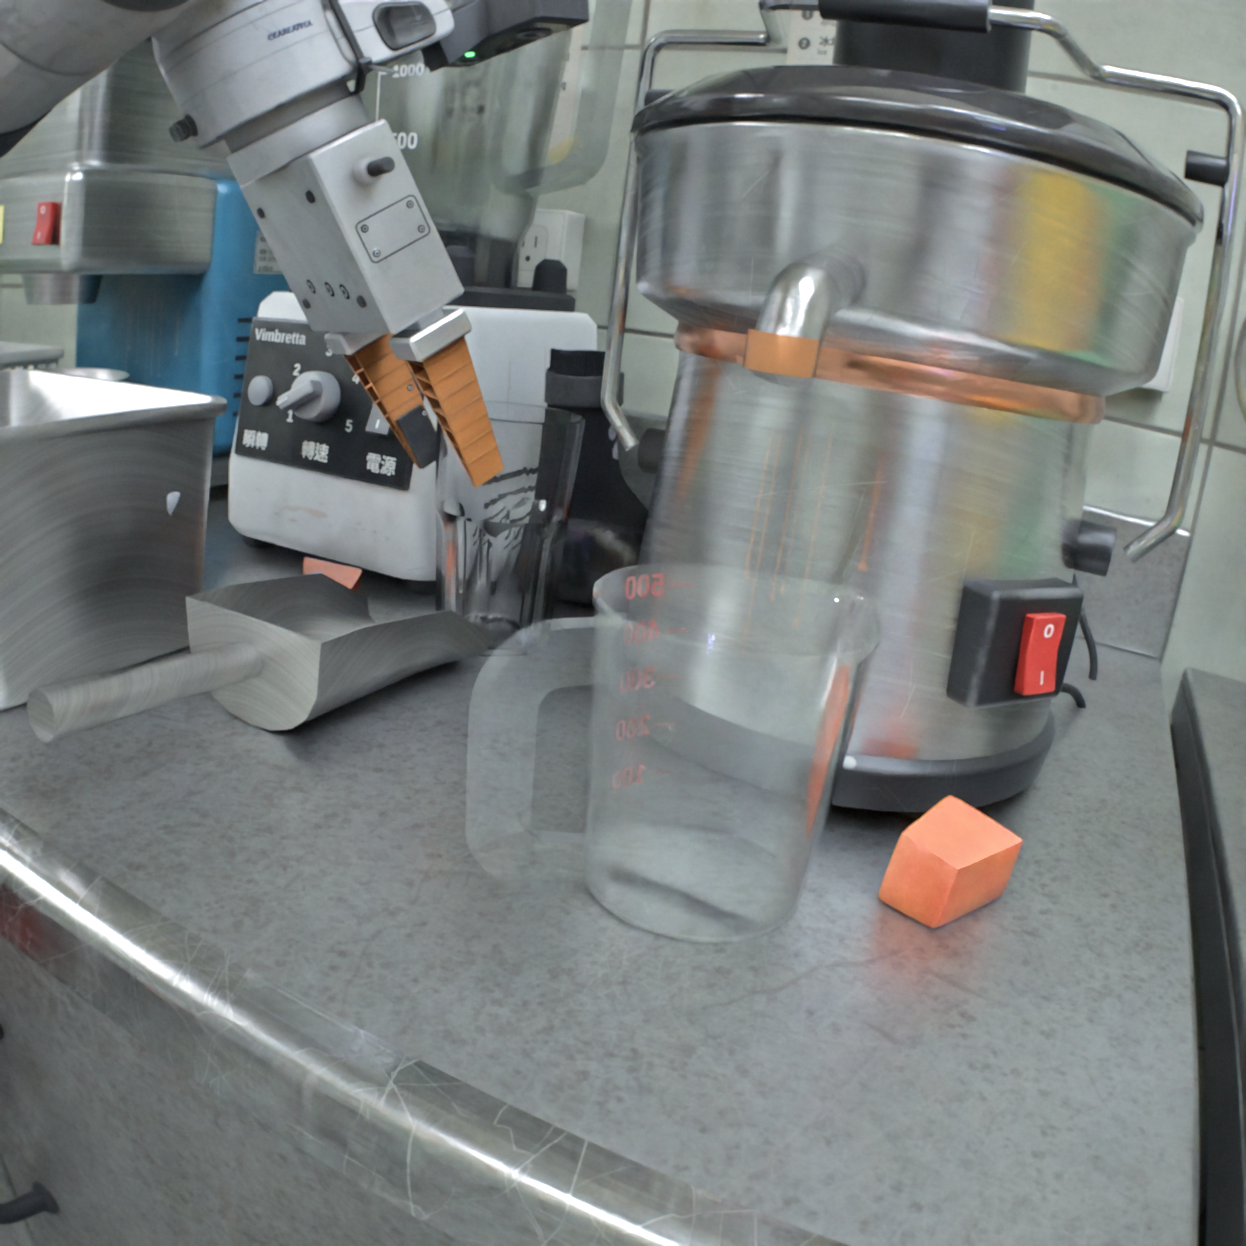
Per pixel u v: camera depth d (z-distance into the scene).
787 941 0.332
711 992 0.302
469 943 0.312
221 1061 0.269
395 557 0.619
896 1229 0.215
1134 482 0.701
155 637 0.484
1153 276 0.341
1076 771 0.489
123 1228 0.385
